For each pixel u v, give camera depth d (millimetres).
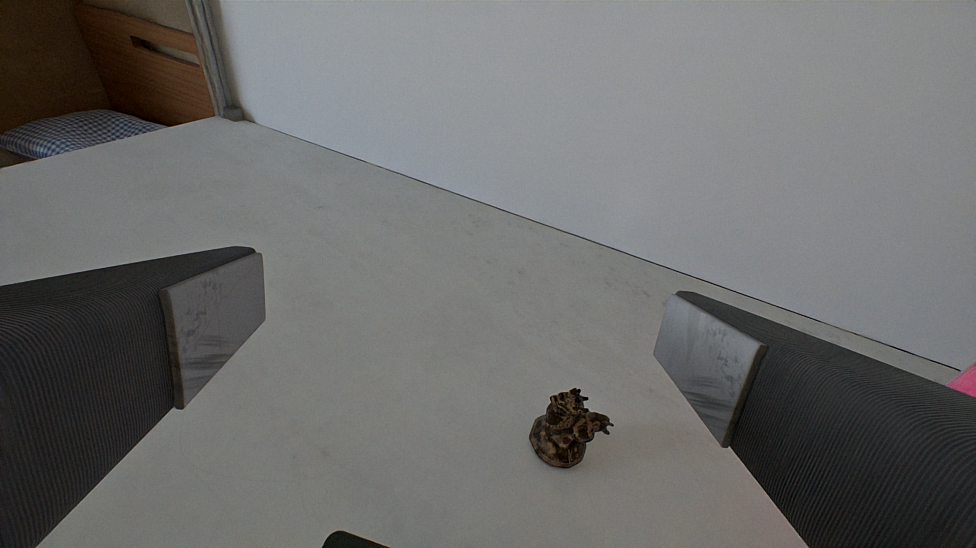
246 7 519
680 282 440
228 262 60
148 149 511
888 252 364
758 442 51
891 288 377
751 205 391
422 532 219
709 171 391
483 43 418
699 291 432
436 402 283
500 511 233
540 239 470
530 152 458
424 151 518
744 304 425
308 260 384
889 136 323
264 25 522
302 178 507
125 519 205
